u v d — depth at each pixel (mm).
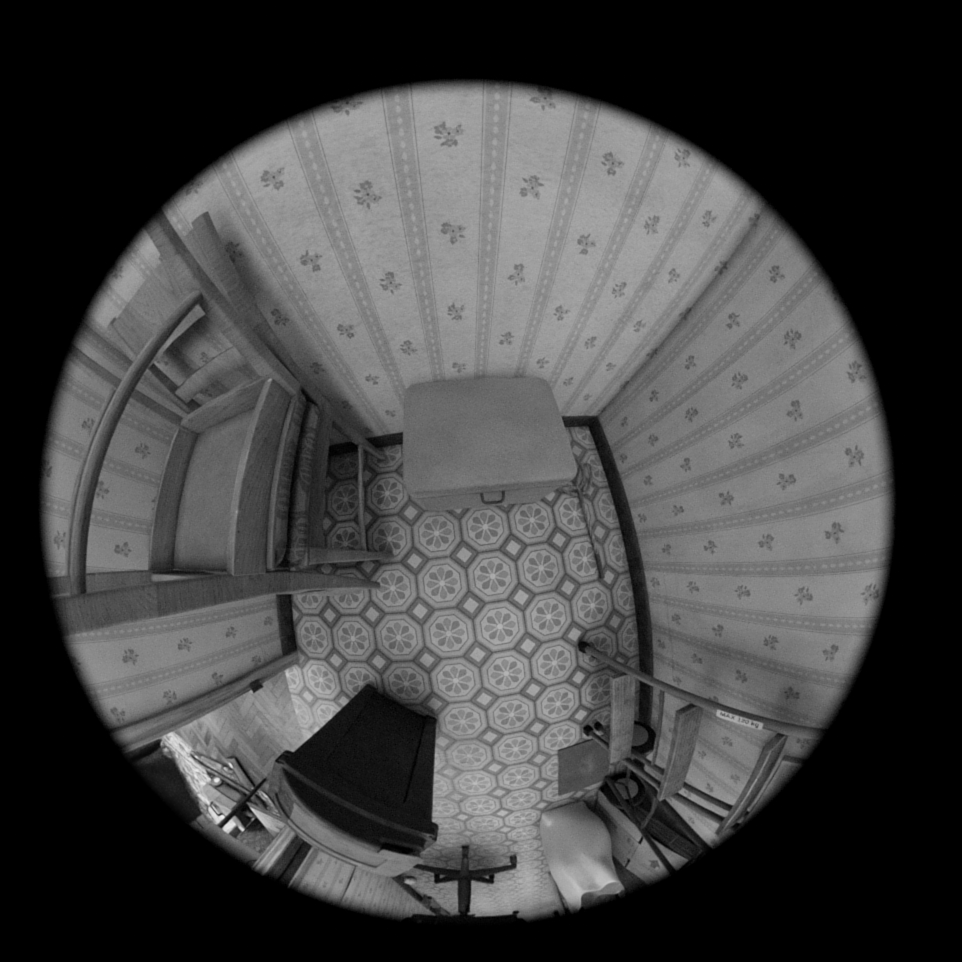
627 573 713
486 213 172
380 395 568
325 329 328
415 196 136
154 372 148
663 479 536
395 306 322
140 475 195
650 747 363
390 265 241
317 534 360
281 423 284
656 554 587
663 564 556
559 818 352
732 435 295
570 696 595
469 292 316
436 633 664
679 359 378
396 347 421
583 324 392
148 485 218
